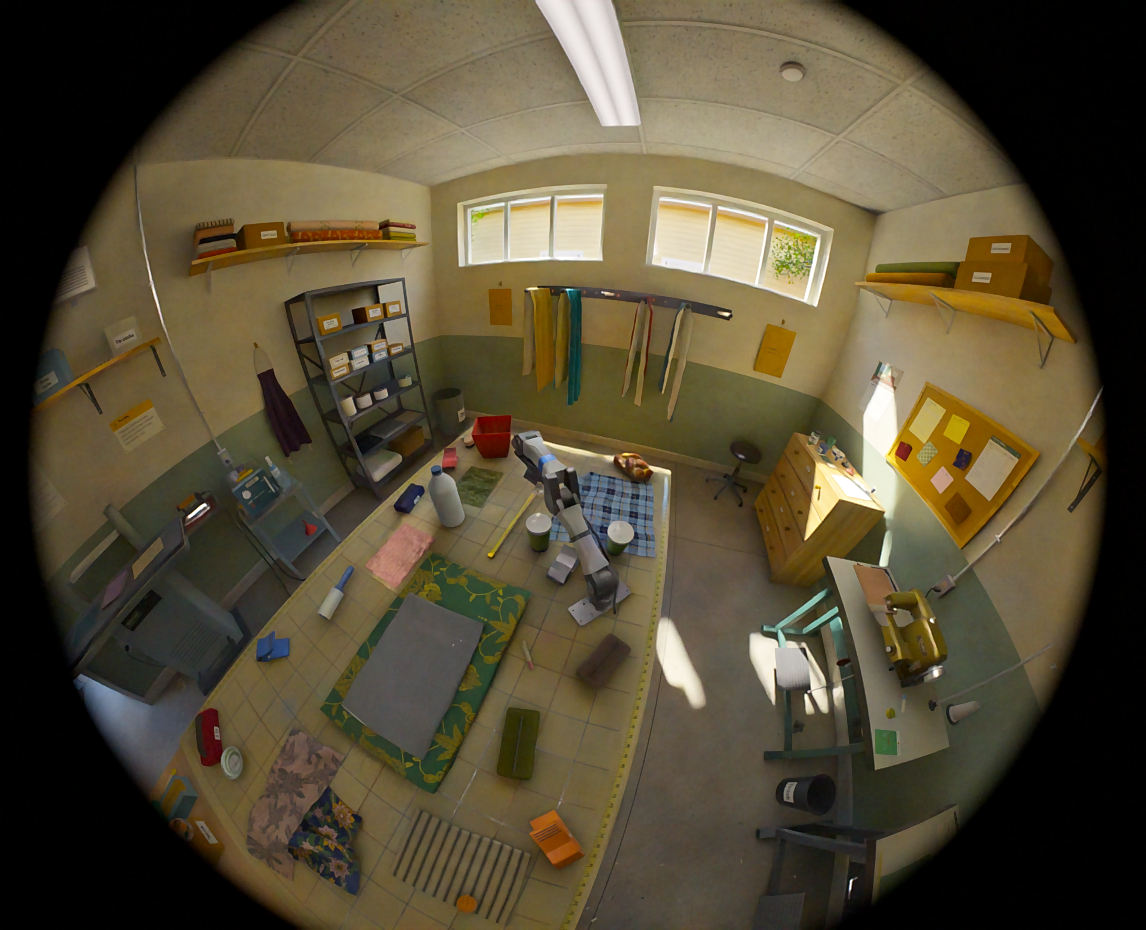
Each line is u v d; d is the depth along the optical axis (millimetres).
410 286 2245
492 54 366
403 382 2192
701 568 1790
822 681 969
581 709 500
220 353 838
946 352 574
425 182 1694
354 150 836
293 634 504
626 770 374
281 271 1032
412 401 2829
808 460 1501
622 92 602
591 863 193
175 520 617
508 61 422
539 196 1818
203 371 757
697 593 1623
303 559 1531
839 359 1639
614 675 573
